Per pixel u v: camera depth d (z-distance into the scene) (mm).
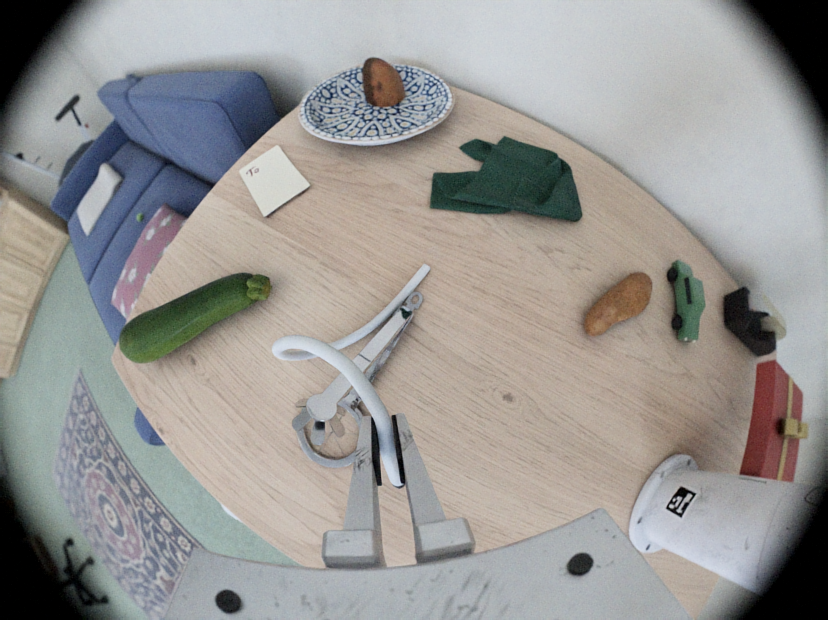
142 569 659
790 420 102
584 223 288
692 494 140
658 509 169
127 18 320
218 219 289
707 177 224
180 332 216
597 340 250
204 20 346
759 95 91
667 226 295
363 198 292
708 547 89
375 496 91
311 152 314
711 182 223
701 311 226
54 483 710
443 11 253
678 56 134
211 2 290
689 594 132
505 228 283
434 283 266
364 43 357
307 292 263
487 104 345
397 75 297
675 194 290
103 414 938
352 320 256
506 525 202
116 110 654
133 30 378
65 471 761
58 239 1168
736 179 185
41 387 918
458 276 268
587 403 233
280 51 426
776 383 131
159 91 422
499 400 236
